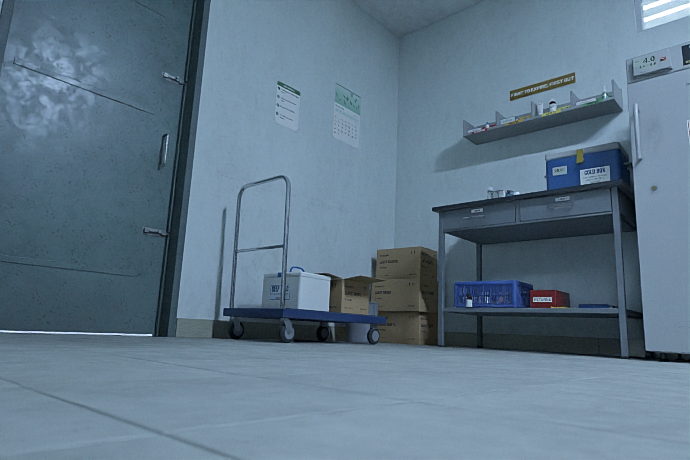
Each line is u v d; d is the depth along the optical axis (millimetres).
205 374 745
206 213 2807
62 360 868
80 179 2424
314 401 514
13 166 2216
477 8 3971
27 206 2242
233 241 2926
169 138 2803
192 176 2763
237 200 2802
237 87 3058
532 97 3523
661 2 4644
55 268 2304
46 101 2343
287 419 407
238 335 2703
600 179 2725
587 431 416
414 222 4023
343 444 327
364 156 3939
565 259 3179
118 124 2592
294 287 2590
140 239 2621
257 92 3174
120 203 2560
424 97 4177
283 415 424
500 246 3491
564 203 2667
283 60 3374
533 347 3208
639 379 1056
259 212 3093
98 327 2421
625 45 3159
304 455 294
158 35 2813
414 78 4286
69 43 2447
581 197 2614
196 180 2779
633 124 2449
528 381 877
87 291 2399
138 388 552
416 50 4326
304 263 3338
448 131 3954
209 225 2814
